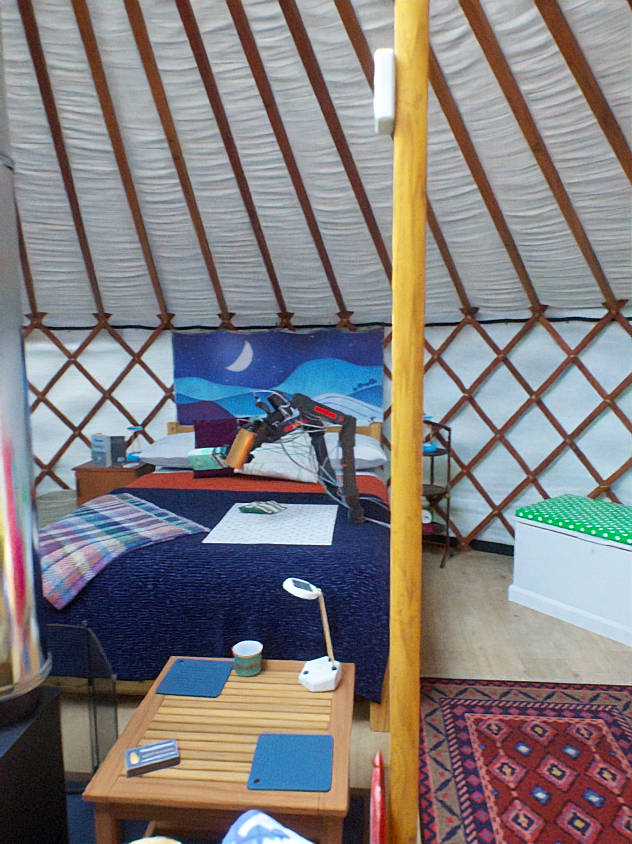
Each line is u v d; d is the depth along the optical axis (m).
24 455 1.221
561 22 1.789
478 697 2.303
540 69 2.002
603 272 3.016
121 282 3.648
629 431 3.290
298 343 3.977
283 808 1.197
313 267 3.512
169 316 4.070
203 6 2.028
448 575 3.536
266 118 2.480
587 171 2.393
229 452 2.318
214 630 2.108
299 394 2.369
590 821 1.701
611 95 2.020
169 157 2.690
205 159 2.712
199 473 3.393
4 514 1.185
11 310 1.176
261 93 2.307
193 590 2.099
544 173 2.419
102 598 2.130
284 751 1.348
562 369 3.472
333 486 2.827
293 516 2.590
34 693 1.308
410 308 1.019
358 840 1.637
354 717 2.194
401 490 1.063
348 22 1.975
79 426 4.036
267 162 2.721
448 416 3.864
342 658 2.071
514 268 3.211
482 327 3.715
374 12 1.969
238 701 1.551
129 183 2.796
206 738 1.404
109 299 3.827
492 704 2.258
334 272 3.563
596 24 1.800
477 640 2.757
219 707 1.524
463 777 1.878
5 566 1.195
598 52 1.886
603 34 1.820
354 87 2.267
